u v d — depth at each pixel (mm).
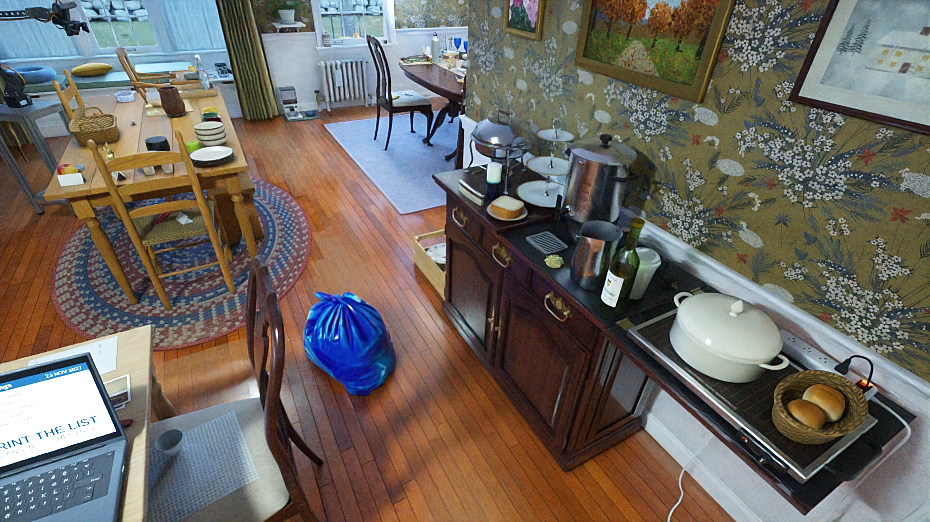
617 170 1400
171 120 2847
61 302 2471
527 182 1898
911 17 898
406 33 5693
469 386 2093
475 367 2191
